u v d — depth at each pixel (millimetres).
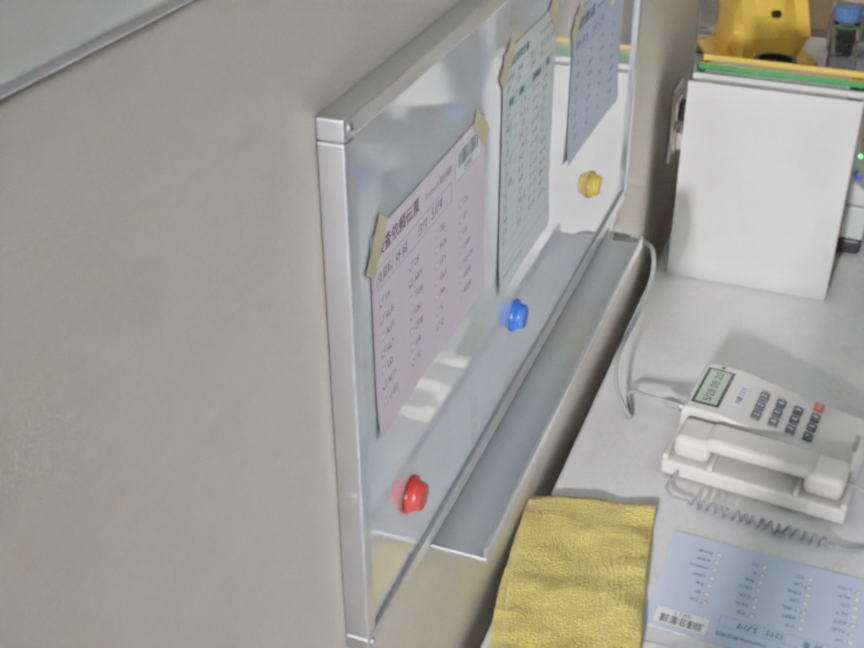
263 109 562
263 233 586
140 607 539
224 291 559
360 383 703
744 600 1188
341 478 741
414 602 966
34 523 449
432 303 816
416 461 852
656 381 1529
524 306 1035
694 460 1348
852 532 1276
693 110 1639
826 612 1173
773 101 1592
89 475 479
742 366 1559
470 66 800
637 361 1570
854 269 1788
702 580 1213
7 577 439
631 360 1573
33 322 426
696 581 1212
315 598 749
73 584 483
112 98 446
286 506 678
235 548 623
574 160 1160
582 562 1232
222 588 617
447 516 941
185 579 576
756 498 1316
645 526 1282
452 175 804
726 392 1406
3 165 395
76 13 449
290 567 700
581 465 1380
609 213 1384
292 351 645
